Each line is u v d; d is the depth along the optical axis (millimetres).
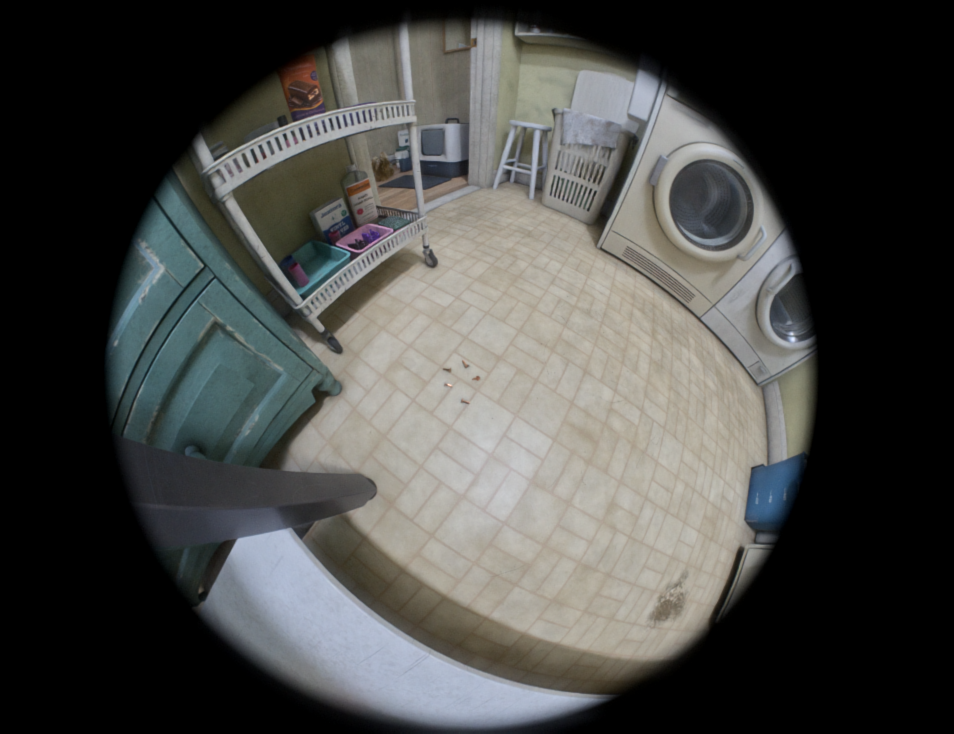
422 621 248
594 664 147
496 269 643
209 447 179
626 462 385
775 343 274
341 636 94
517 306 572
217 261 117
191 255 85
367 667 76
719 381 469
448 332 531
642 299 620
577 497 361
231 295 151
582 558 301
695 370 489
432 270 640
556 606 255
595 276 655
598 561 293
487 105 555
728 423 395
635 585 246
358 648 89
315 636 87
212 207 190
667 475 358
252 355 219
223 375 180
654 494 343
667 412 431
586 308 579
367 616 112
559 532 332
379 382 473
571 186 746
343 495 237
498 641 222
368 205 495
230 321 164
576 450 405
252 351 213
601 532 322
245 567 110
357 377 478
